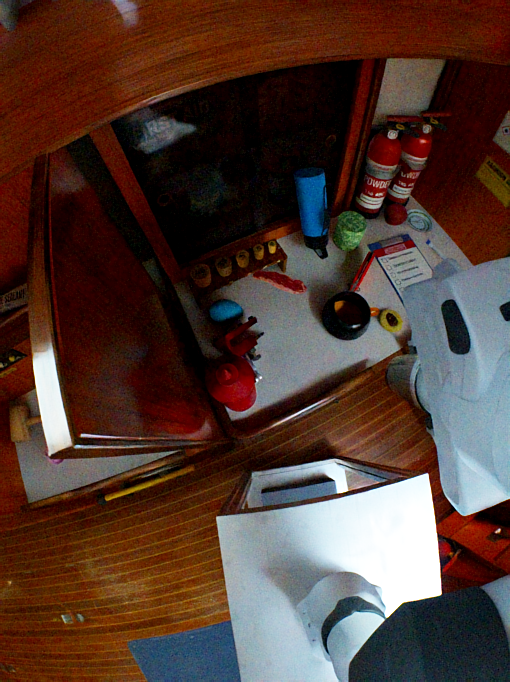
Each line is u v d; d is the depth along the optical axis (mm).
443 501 1132
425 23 162
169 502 1338
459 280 119
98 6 94
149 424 199
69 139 203
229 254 736
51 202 179
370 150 549
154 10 113
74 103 166
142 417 193
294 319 670
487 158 459
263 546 489
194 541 1246
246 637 408
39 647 987
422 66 397
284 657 377
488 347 103
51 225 167
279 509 515
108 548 1261
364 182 632
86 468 614
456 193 605
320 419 1407
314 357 630
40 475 617
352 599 347
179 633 1035
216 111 475
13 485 572
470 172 528
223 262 629
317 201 585
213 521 1278
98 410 137
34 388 708
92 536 1292
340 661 232
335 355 625
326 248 733
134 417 179
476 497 140
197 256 723
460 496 148
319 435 1378
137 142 461
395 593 402
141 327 310
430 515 456
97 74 149
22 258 361
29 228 159
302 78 473
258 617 426
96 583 1179
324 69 465
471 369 110
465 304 114
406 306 223
